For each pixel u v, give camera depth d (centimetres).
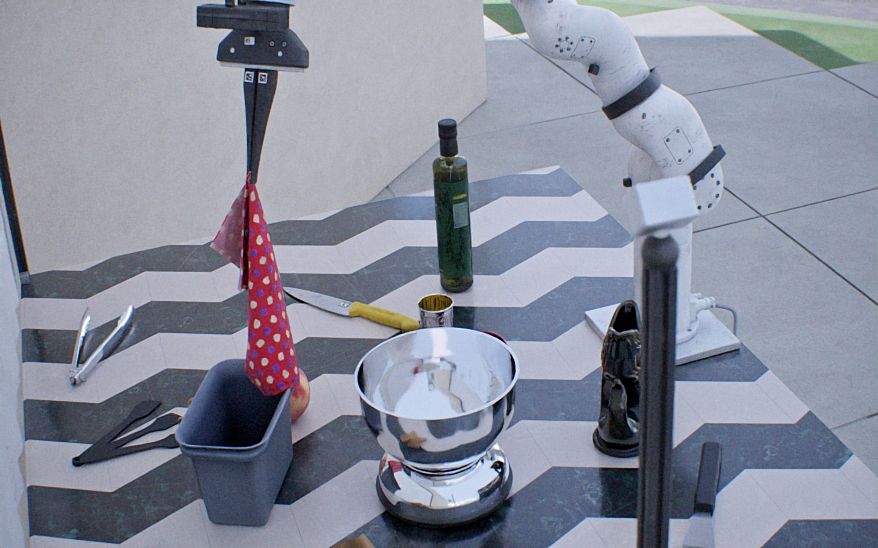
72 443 189.0
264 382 172.8
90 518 172.2
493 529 166.0
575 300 218.7
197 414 170.0
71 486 179.1
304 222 253.8
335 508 172.0
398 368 176.5
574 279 225.4
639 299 201.6
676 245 85.4
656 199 83.4
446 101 522.8
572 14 172.5
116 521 171.4
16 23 291.1
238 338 214.7
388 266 234.5
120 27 328.1
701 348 199.3
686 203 83.8
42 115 305.0
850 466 171.1
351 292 226.6
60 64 308.4
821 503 164.6
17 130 297.3
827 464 172.1
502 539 164.0
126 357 211.2
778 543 158.4
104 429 192.1
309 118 425.3
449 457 160.7
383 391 174.8
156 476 180.6
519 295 221.6
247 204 170.7
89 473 181.8
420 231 246.6
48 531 169.7
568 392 193.7
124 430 191.6
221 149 380.4
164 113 351.8
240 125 388.0
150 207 351.9
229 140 383.7
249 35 165.5
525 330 211.0
